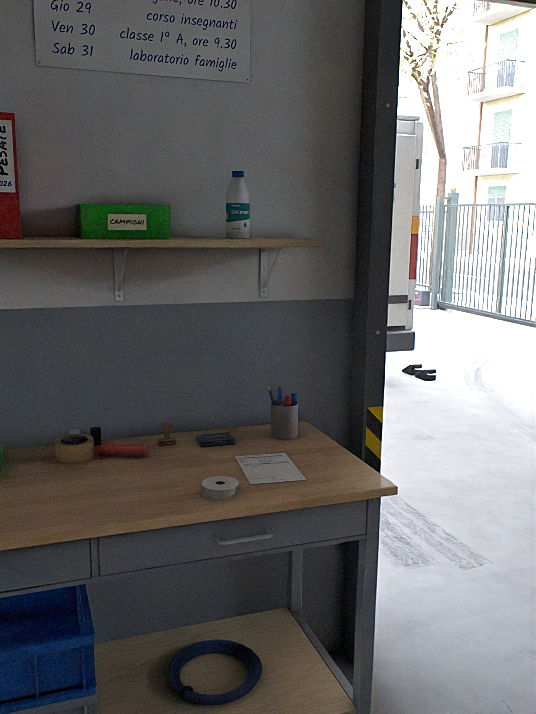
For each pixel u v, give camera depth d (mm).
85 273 1984
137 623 2247
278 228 2157
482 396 6201
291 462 1895
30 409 2002
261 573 2371
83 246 1757
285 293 2206
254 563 2354
